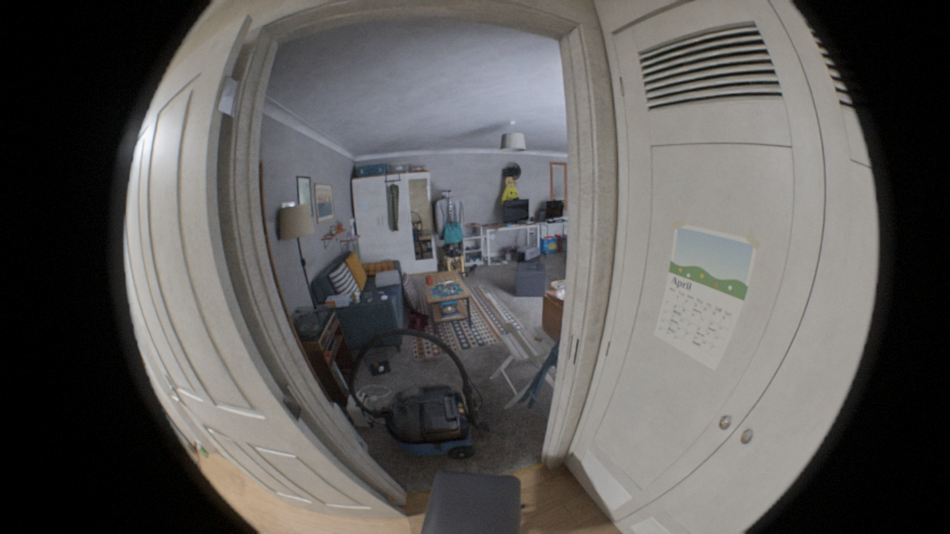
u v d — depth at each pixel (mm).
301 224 1283
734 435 201
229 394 198
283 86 780
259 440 229
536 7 388
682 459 314
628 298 595
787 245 185
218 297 201
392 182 3623
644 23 335
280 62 553
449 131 2947
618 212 605
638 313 567
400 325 2186
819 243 109
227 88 142
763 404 165
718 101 265
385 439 1064
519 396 1444
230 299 228
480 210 4894
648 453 446
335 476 352
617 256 627
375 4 289
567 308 704
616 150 570
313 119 1491
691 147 365
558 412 811
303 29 250
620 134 545
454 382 1702
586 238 609
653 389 491
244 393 231
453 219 3903
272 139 1055
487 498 467
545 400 1489
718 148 303
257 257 340
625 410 585
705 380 340
